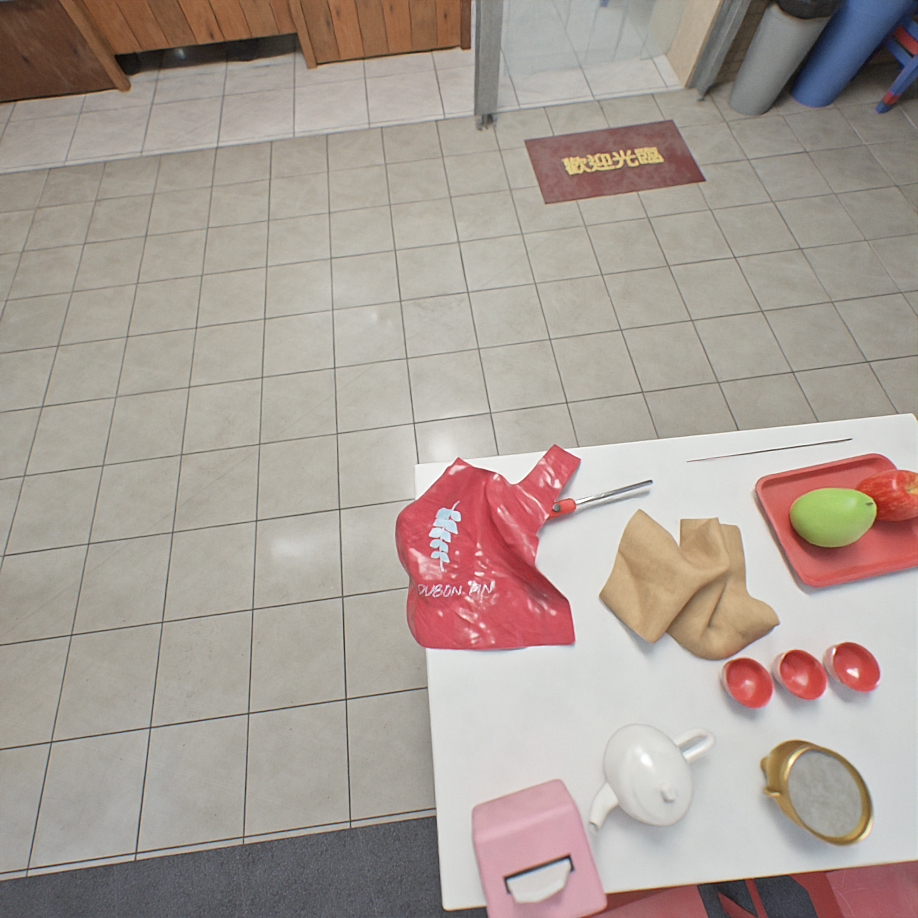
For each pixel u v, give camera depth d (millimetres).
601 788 506
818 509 589
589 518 664
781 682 550
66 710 1235
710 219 1854
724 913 1022
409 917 1040
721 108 2128
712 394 1539
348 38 2291
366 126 2176
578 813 463
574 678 583
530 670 588
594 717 565
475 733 563
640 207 1896
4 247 1948
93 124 2265
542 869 442
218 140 2181
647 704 568
